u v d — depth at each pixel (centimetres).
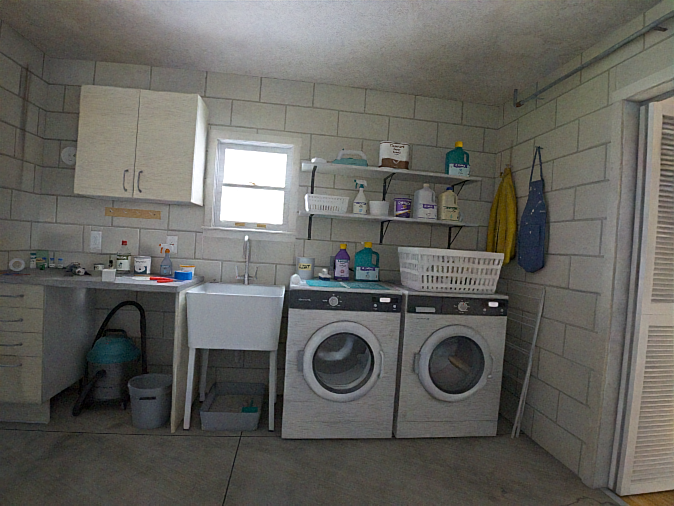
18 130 225.2
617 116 177.7
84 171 226.3
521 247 247.1
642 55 165.4
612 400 178.1
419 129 284.9
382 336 216.6
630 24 172.0
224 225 271.3
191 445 198.9
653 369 171.2
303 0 179.0
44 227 252.3
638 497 171.3
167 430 212.4
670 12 144.8
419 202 264.6
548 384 217.9
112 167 228.4
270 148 277.6
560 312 212.4
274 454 196.6
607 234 180.9
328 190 277.2
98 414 223.5
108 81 255.1
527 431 233.2
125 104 228.4
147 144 230.8
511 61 222.4
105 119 227.0
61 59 250.5
